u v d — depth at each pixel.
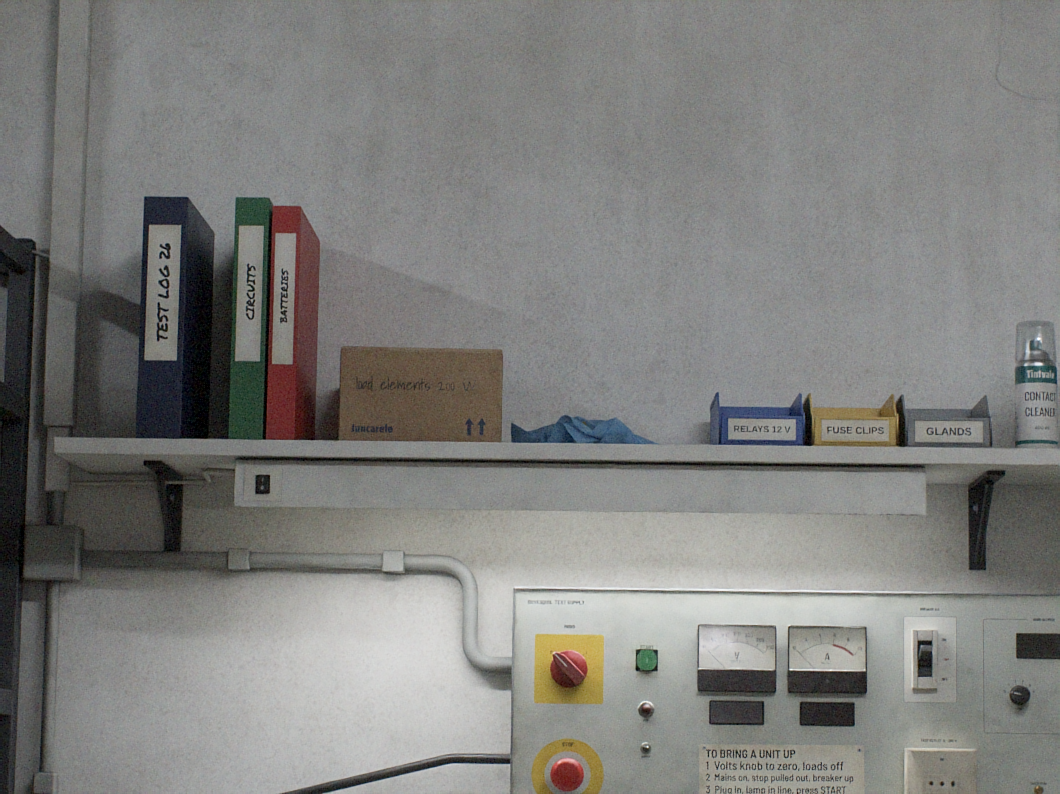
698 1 3.577
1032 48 3.556
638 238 3.536
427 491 3.274
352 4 3.589
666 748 3.277
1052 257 3.518
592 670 3.292
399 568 3.457
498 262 3.537
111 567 3.497
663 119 3.557
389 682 3.467
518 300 3.530
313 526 3.497
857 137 3.547
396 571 3.458
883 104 3.552
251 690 3.471
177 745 3.464
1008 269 3.518
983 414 3.334
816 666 3.283
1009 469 3.294
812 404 3.501
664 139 3.553
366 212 3.551
